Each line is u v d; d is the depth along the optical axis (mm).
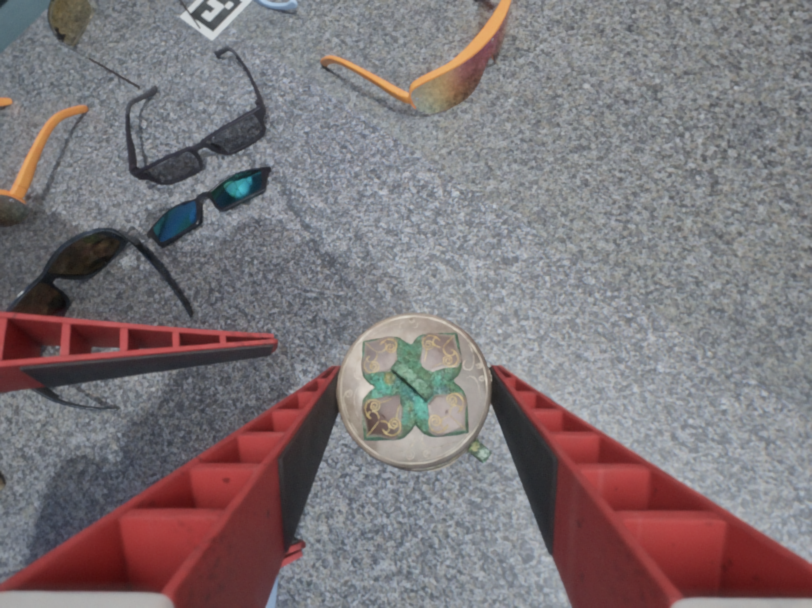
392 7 401
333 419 133
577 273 301
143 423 337
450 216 332
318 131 379
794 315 268
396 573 273
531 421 99
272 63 412
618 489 75
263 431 102
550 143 332
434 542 274
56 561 53
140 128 423
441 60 374
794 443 250
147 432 334
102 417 345
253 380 328
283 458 83
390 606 269
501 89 354
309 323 331
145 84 439
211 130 404
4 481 347
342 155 367
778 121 302
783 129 300
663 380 272
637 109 325
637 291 290
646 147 316
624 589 55
